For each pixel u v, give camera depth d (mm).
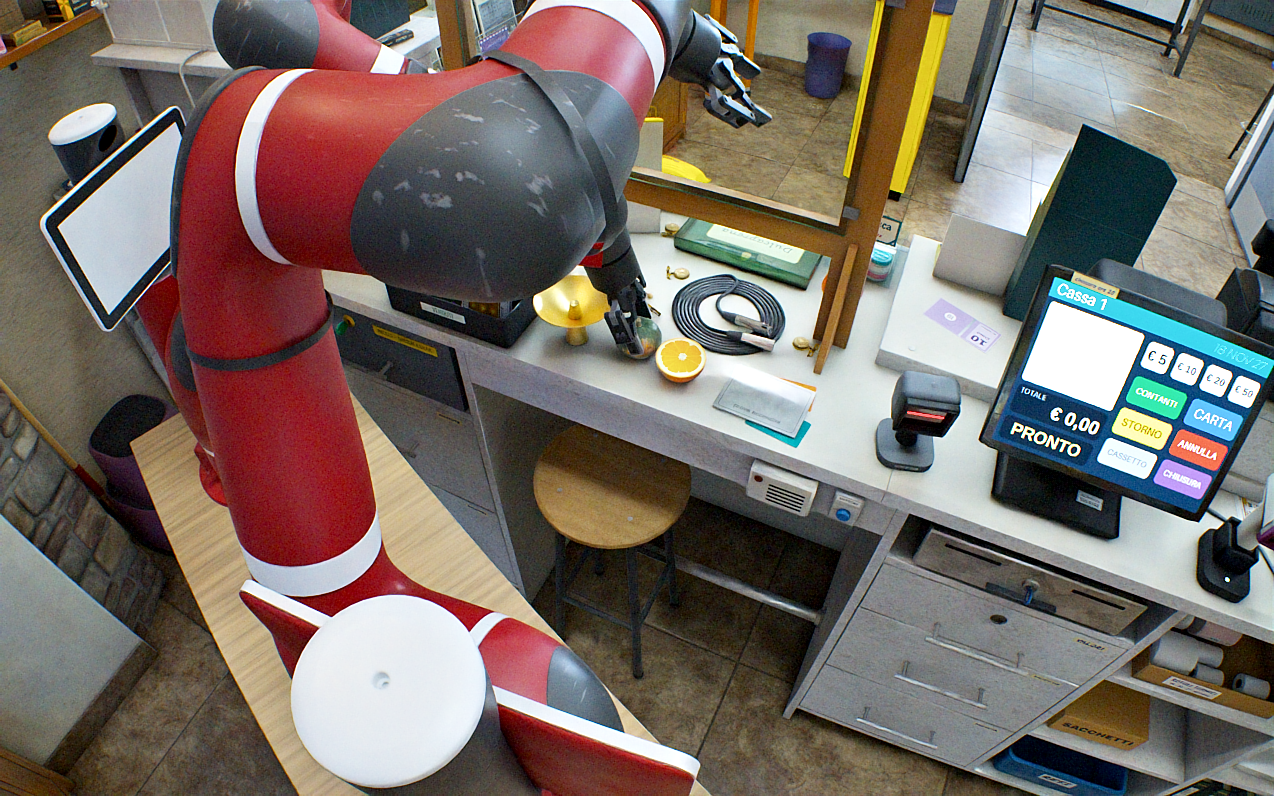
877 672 1359
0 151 1375
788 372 1110
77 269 647
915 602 1136
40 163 1490
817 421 1045
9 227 1468
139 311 803
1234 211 3428
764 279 1262
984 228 1117
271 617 338
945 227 3190
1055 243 1027
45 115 1454
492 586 955
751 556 2047
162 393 2135
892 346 1103
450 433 1422
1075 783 1385
